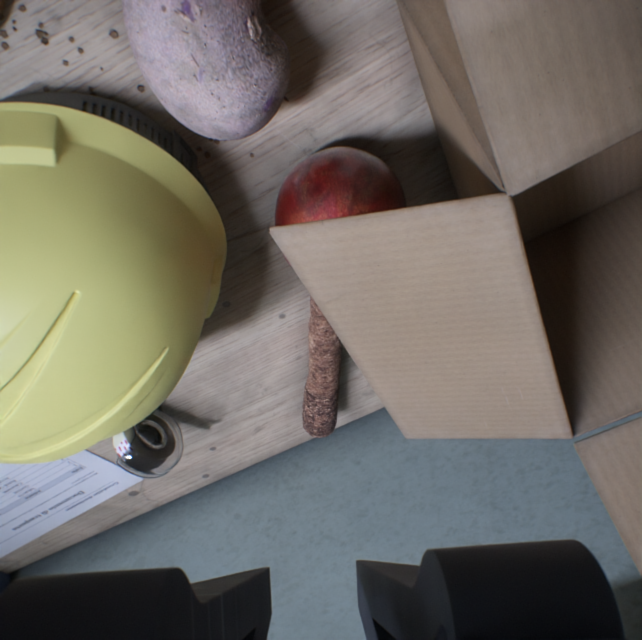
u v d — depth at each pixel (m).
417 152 0.568
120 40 0.458
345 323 0.471
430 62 0.425
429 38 0.424
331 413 0.751
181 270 0.464
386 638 0.138
